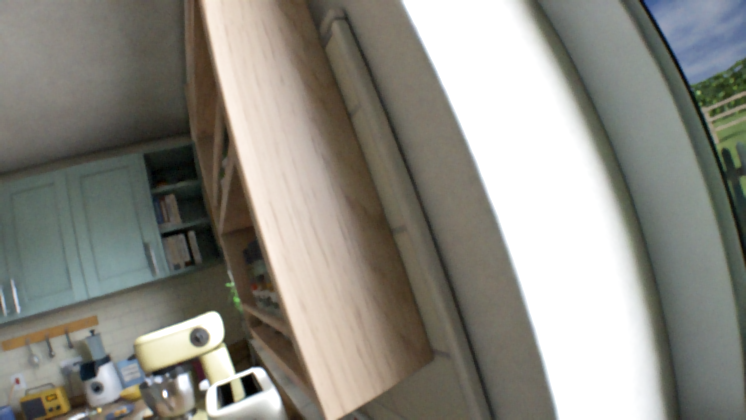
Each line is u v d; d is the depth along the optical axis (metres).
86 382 1.248
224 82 0.160
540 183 0.148
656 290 0.191
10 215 1.205
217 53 0.163
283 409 0.583
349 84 0.182
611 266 0.163
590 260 0.153
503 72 0.161
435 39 0.143
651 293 0.186
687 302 0.172
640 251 0.190
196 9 0.225
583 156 0.179
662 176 0.178
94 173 1.457
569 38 0.212
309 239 0.158
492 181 0.131
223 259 1.644
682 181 0.167
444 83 0.136
